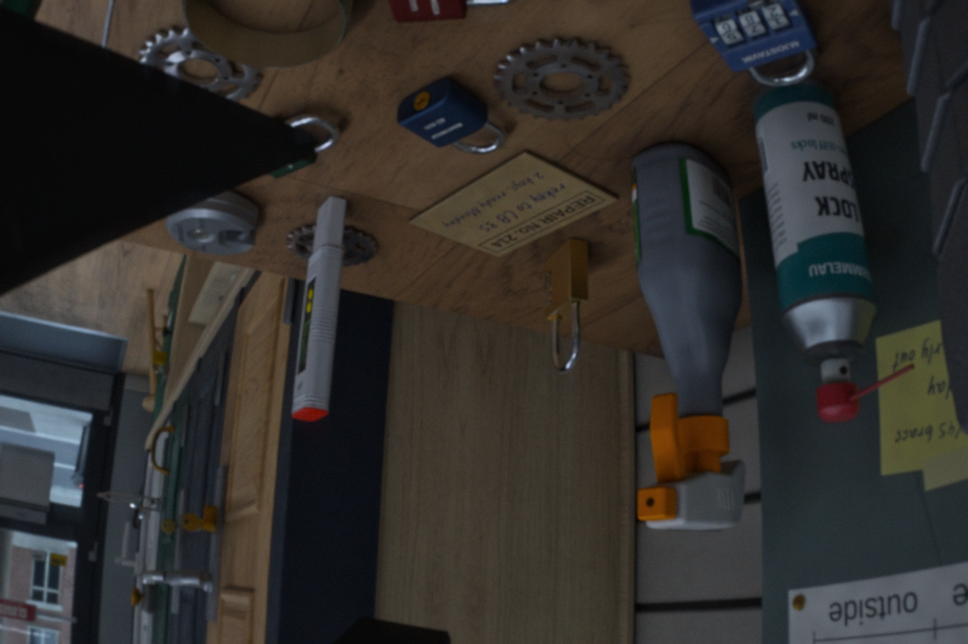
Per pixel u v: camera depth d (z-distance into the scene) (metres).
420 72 0.412
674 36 0.371
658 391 0.858
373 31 0.380
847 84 0.389
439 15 0.342
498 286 0.681
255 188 0.534
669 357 0.444
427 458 0.767
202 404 1.264
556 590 0.788
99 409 4.080
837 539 0.391
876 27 0.342
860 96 0.398
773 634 0.415
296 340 0.742
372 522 0.707
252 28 0.376
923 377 0.361
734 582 0.692
